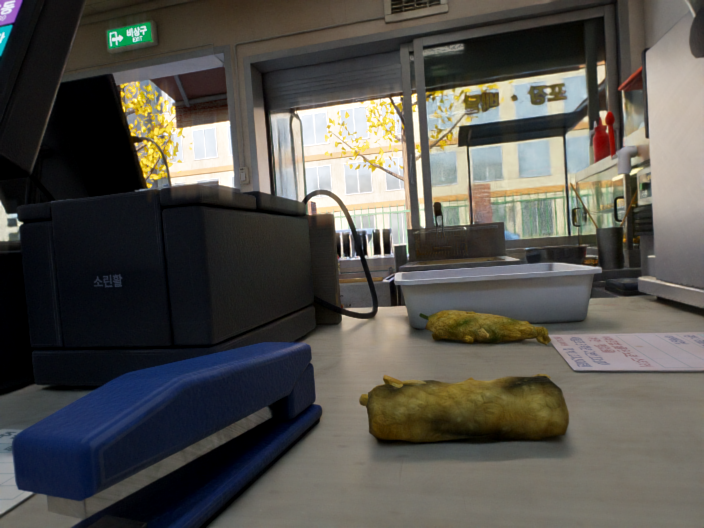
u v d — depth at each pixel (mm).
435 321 384
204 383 147
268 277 362
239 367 167
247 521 146
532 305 426
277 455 184
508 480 159
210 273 281
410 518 141
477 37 2253
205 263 278
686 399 221
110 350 300
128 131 622
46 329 311
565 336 366
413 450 187
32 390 324
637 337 347
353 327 485
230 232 308
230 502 157
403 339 406
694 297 417
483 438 194
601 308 493
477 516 140
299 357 210
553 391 186
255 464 169
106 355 300
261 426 202
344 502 153
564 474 161
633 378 257
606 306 504
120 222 291
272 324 366
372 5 2315
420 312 439
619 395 233
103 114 611
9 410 281
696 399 220
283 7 2419
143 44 2573
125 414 121
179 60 2569
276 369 190
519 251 2219
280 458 189
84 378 305
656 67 463
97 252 297
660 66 454
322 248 511
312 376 224
